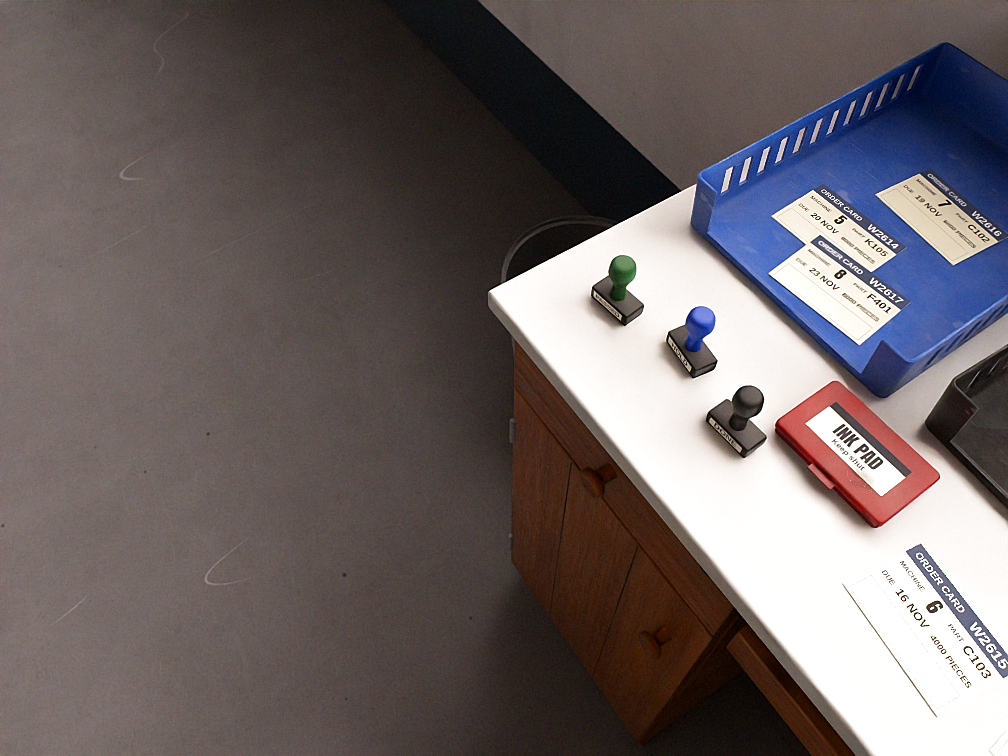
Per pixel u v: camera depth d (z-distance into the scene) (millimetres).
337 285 1769
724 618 737
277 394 1627
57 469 1542
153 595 1417
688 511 676
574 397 735
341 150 1984
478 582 1429
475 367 1660
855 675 608
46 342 1692
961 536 664
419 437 1577
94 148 1988
